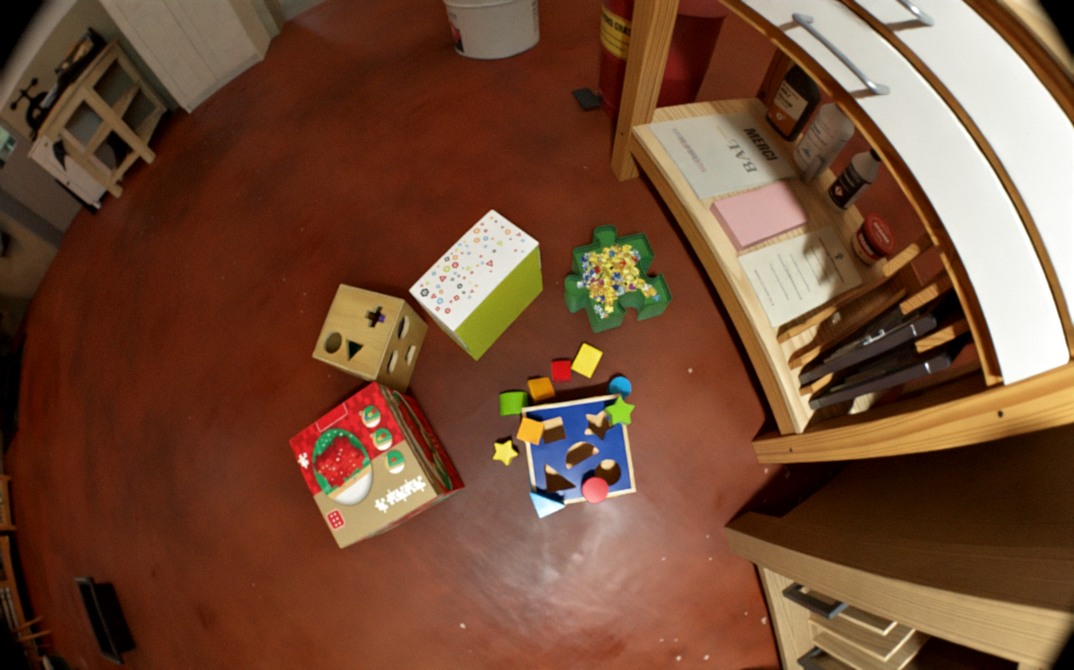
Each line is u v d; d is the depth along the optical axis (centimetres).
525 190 93.8
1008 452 19.6
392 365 73.1
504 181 94.9
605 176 94.4
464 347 76.1
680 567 69.1
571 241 89.4
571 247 88.9
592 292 77.2
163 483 75.2
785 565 46.3
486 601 68.7
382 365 67.9
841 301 57.7
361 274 89.5
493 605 68.5
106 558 63.9
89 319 95.9
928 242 24.1
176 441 79.0
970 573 12.5
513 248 66.8
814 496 59.6
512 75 108.0
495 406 79.9
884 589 22.9
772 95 73.0
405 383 80.0
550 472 75.5
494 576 70.3
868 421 38.6
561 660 64.1
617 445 66.8
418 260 89.7
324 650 63.9
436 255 89.8
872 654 29.1
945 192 17.6
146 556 67.1
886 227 58.2
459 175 96.2
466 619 67.5
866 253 61.5
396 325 69.7
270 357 84.8
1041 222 7.8
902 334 32.6
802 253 64.3
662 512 72.7
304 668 61.6
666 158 71.9
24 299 108.1
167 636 58.1
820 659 46.3
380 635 66.0
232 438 79.2
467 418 79.4
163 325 90.1
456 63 112.0
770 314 61.2
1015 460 17.3
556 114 101.5
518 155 97.3
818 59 24.3
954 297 27.6
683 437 76.6
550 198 92.9
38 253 103.1
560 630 66.4
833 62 22.7
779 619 52.1
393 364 73.2
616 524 72.5
